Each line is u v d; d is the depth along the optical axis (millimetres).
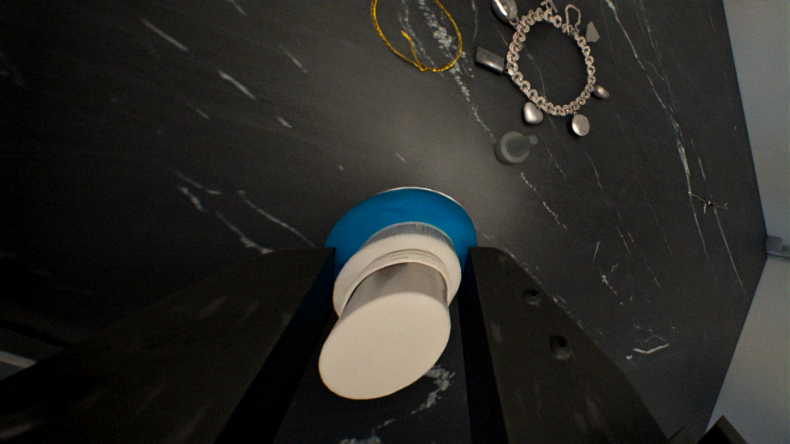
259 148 127
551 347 56
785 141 538
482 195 200
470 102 190
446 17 177
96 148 101
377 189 158
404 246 54
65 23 96
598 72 272
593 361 57
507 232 216
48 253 96
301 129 136
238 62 122
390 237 53
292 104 133
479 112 195
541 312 66
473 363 60
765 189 646
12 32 90
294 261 54
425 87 171
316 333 58
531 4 217
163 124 110
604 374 55
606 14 275
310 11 136
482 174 199
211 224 119
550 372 51
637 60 313
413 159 169
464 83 187
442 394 190
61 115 96
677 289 413
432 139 176
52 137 95
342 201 148
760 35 451
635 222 330
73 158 98
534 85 224
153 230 110
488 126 200
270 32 127
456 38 182
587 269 279
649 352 370
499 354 51
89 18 98
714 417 537
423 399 182
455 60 181
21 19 91
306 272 53
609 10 277
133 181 106
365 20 150
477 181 197
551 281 249
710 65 440
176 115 112
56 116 96
